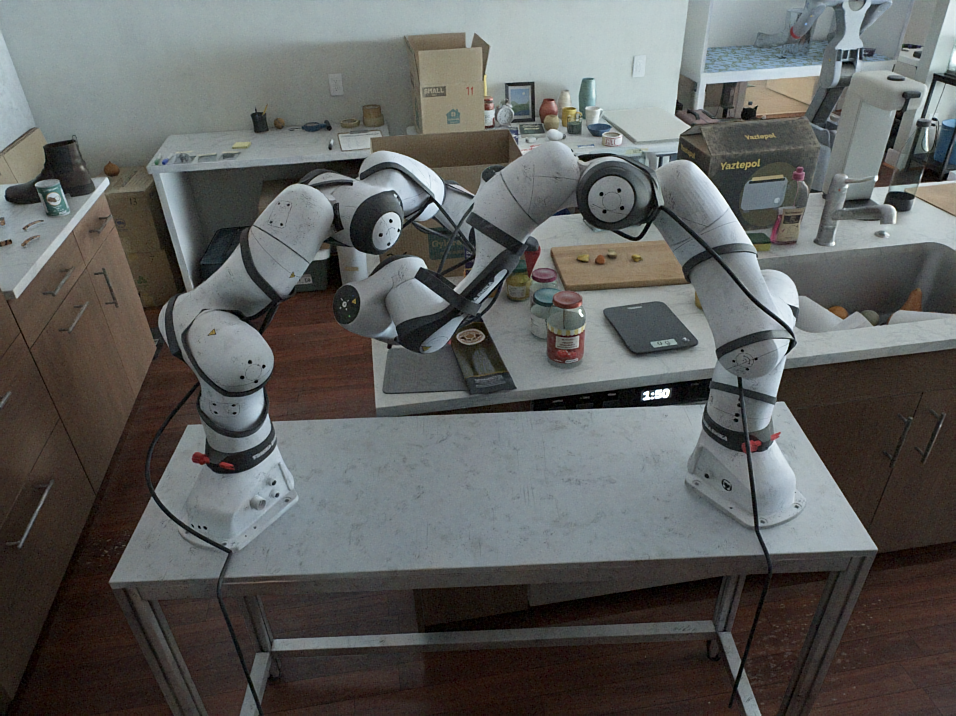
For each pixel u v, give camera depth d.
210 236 4.124
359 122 3.847
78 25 3.443
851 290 2.195
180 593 1.194
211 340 1.077
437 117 3.512
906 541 2.165
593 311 1.839
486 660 2.018
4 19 3.379
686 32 5.002
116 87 3.618
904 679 1.941
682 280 1.943
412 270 1.223
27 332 2.121
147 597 1.197
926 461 1.972
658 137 3.606
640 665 1.994
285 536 1.244
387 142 2.099
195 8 3.486
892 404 1.823
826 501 1.285
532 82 3.885
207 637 2.101
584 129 3.819
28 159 3.424
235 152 3.443
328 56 3.705
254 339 1.087
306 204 1.143
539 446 1.429
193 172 3.911
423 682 1.966
